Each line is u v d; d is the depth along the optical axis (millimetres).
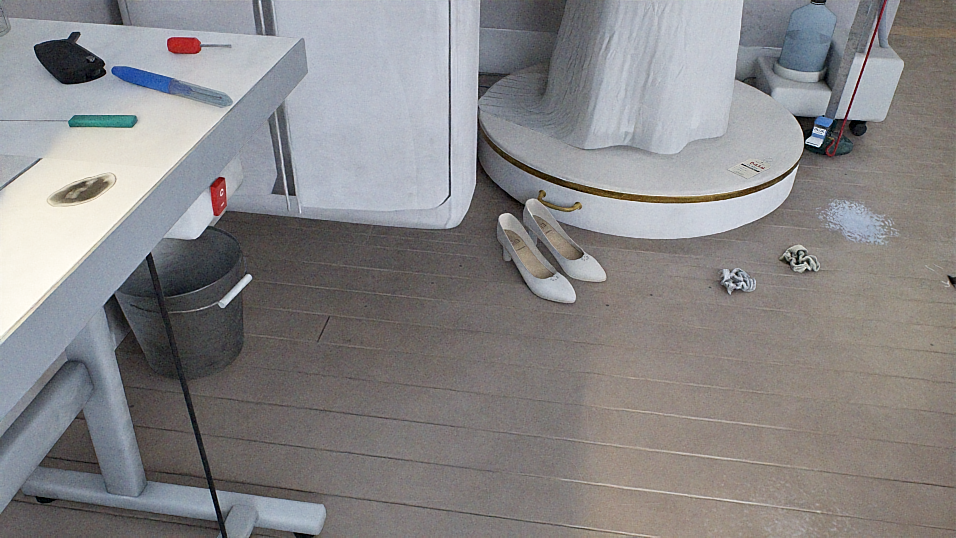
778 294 1719
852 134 2418
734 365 1522
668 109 1841
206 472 870
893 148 2342
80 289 461
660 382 1477
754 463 1323
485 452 1326
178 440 1331
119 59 731
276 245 1832
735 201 1838
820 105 2346
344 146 1380
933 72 2884
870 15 2226
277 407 1401
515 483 1272
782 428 1389
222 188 644
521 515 1221
